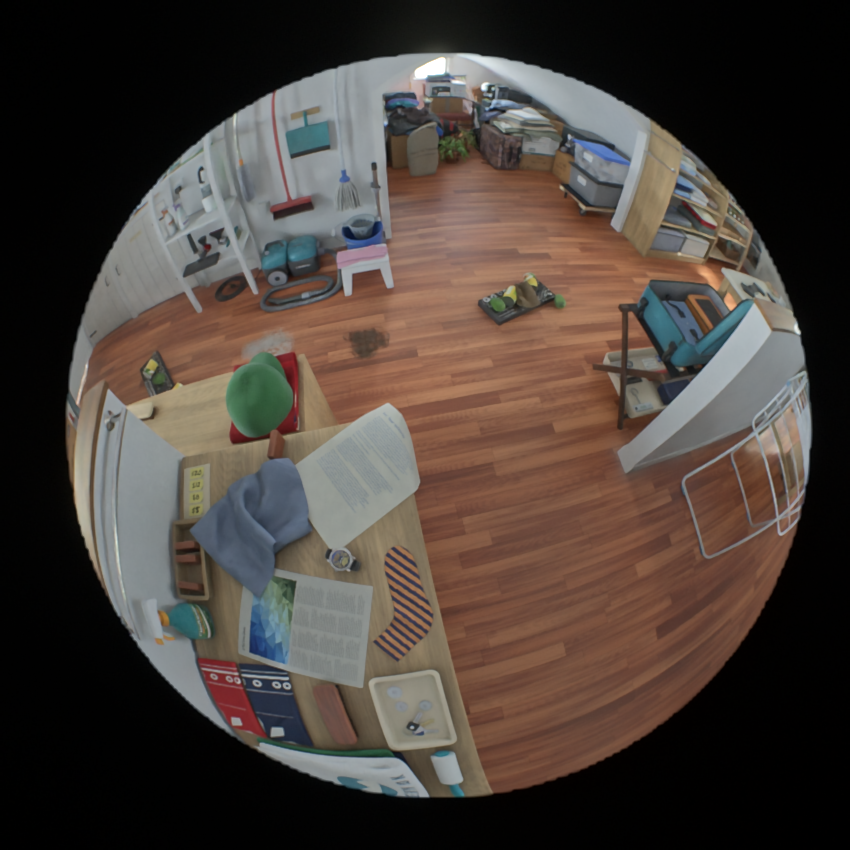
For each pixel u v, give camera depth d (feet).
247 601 1.960
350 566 2.099
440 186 8.852
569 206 8.653
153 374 5.661
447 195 8.567
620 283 7.068
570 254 7.438
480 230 7.716
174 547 1.955
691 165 4.509
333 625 1.938
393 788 1.076
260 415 2.689
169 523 2.075
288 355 3.137
